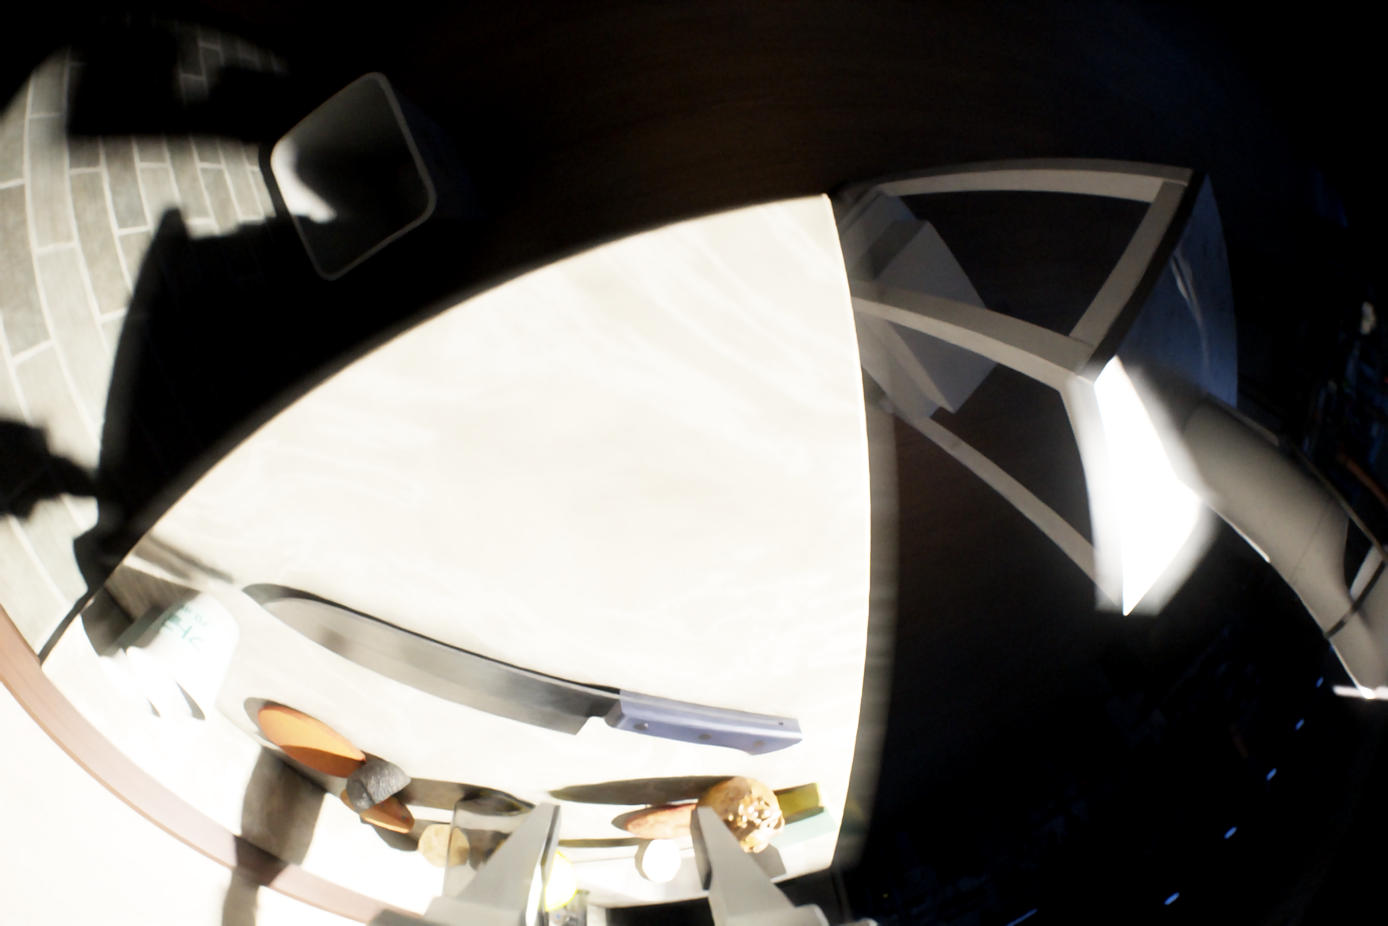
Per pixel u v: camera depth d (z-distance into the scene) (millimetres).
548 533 156
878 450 1073
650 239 105
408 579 163
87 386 142
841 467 150
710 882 92
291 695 211
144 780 134
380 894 293
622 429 137
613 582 172
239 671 198
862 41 470
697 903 1402
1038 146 550
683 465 145
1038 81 416
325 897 238
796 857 512
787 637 201
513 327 115
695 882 660
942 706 2009
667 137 637
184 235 228
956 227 730
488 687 192
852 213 574
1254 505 114
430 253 677
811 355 126
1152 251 124
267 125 314
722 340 123
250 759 239
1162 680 1478
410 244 519
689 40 501
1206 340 138
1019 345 228
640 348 122
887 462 1095
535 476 143
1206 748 2211
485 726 228
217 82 173
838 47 490
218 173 251
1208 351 143
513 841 97
